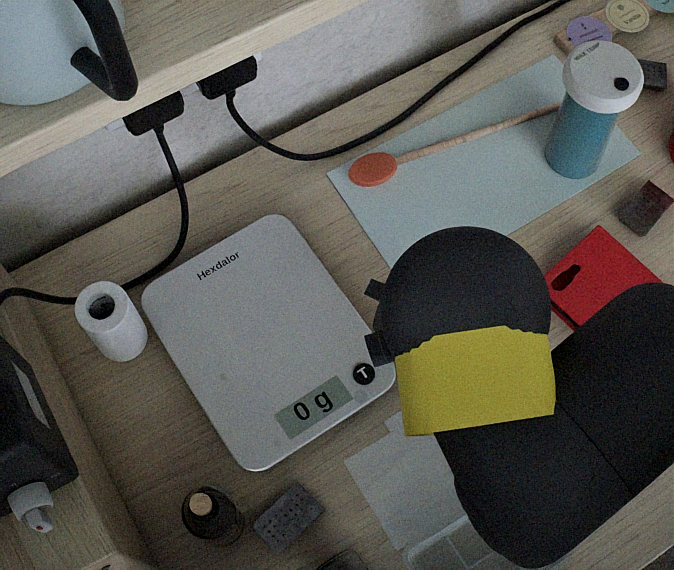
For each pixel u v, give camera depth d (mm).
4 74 382
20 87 391
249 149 877
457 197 812
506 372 357
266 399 695
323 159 834
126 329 681
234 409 690
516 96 873
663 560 1336
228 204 808
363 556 646
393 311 372
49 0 356
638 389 350
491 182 821
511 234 794
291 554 646
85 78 407
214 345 718
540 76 886
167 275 750
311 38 792
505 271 369
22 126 401
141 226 795
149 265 774
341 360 713
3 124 401
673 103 872
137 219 798
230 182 820
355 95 910
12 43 364
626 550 646
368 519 662
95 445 683
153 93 425
